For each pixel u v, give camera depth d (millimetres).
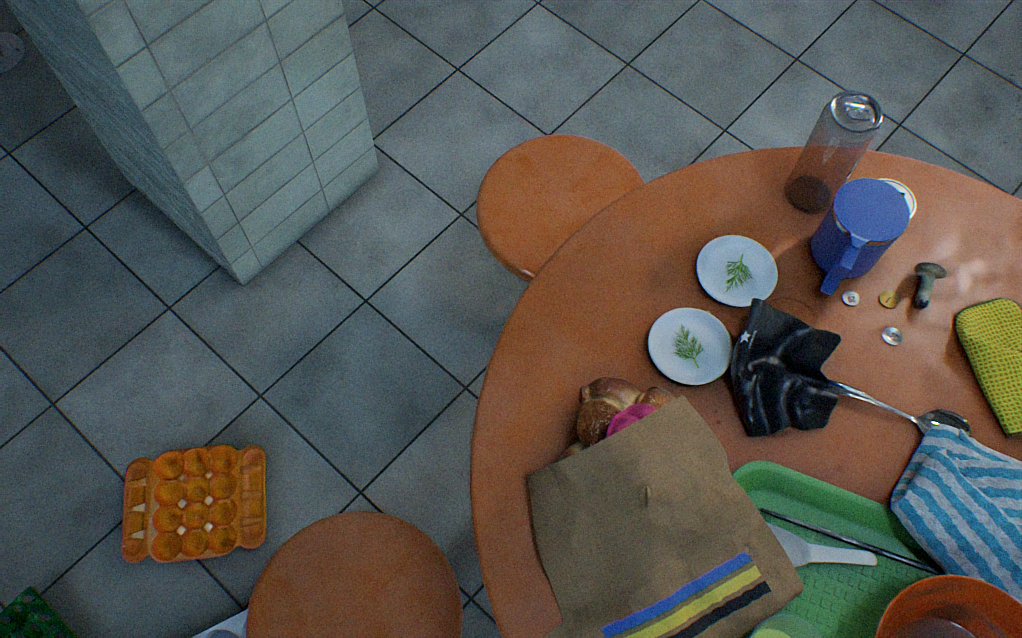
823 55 2216
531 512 971
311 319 1896
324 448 1775
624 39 2233
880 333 1066
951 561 913
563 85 2170
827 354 1009
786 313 1034
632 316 1073
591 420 950
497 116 2128
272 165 1730
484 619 1639
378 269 1949
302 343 1872
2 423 1792
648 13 2271
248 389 1827
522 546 956
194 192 1603
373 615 1216
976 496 923
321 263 1954
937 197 1149
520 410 1021
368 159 1986
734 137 2107
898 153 2091
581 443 955
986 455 992
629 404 974
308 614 1214
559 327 1066
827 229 1052
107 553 1684
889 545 954
